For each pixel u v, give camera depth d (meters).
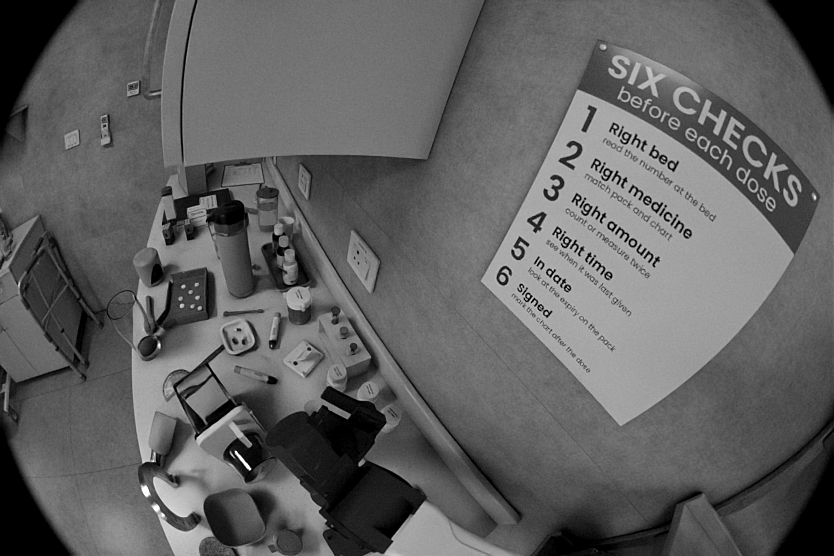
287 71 0.168
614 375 0.207
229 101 0.155
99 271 0.853
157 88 0.621
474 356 0.365
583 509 0.246
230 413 0.287
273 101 0.181
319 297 0.698
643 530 0.164
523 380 0.306
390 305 0.514
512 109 0.234
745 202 0.089
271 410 0.436
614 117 0.157
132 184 0.818
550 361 0.271
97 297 0.896
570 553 0.221
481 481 0.389
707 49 0.064
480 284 0.329
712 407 0.126
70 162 0.395
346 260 0.633
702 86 0.085
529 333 0.287
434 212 0.363
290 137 0.217
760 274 0.087
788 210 0.054
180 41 0.086
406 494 0.184
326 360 0.567
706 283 0.130
